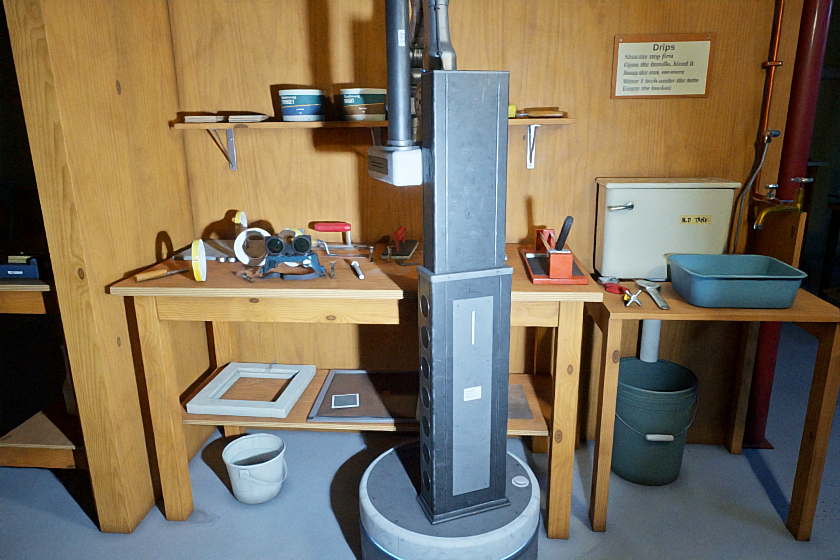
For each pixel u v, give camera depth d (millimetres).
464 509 1541
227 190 2194
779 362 3043
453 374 1429
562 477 1740
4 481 2127
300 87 2073
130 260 1829
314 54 2039
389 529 1504
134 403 1858
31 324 3774
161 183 2007
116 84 1748
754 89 1949
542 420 1839
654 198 1881
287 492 2042
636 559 1712
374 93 1911
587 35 1949
